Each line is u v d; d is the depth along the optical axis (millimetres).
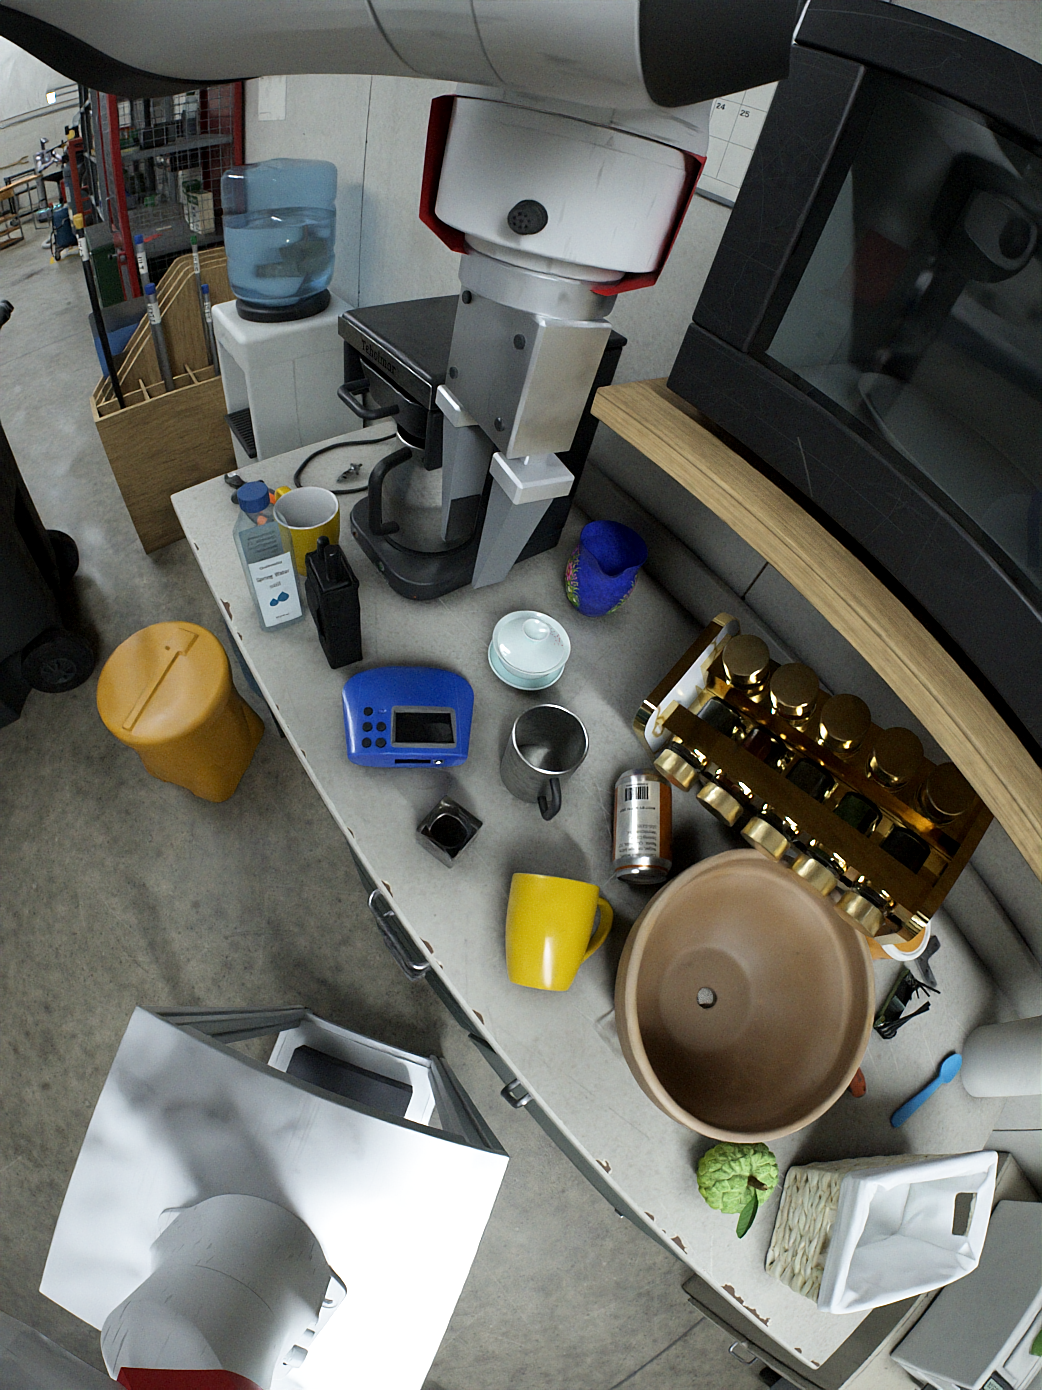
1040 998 490
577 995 518
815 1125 451
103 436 1406
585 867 596
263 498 539
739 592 762
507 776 610
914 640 237
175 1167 335
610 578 696
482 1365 700
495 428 215
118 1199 298
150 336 1418
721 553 757
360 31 53
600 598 730
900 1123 443
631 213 130
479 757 649
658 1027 490
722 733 525
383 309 546
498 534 259
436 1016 1243
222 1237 261
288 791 1498
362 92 765
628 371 727
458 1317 788
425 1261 329
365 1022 1205
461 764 640
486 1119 1114
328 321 1119
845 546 267
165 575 1829
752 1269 349
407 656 709
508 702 696
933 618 251
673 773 532
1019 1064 399
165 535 1865
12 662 1356
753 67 53
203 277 1377
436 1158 391
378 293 1125
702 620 819
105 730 1478
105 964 1130
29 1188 716
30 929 1115
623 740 693
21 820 1266
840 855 423
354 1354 255
